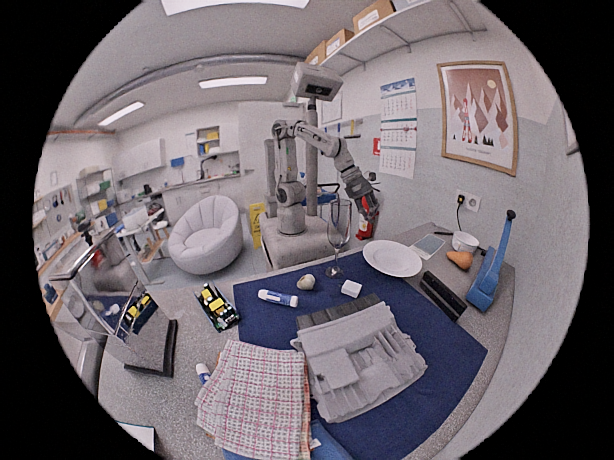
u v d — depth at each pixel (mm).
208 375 147
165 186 2644
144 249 1366
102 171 1142
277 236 579
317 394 152
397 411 100
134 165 1942
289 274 446
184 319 258
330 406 124
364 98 1036
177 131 2426
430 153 708
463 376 103
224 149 2910
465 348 157
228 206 1825
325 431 86
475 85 272
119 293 105
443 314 263
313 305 344
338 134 1410
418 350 202
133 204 2081
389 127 924
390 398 128
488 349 118
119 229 904
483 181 449
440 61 361
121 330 75
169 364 137
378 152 1094
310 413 122
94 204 969
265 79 1916
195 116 2488
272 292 348
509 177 303
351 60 826
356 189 391
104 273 83
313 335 236
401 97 735
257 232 2125
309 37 938
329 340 225
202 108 2480
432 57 385
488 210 448
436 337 215
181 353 178
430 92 541
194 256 1283
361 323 253
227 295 356
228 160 3286
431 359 173
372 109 1008
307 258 558
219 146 3036
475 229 531
